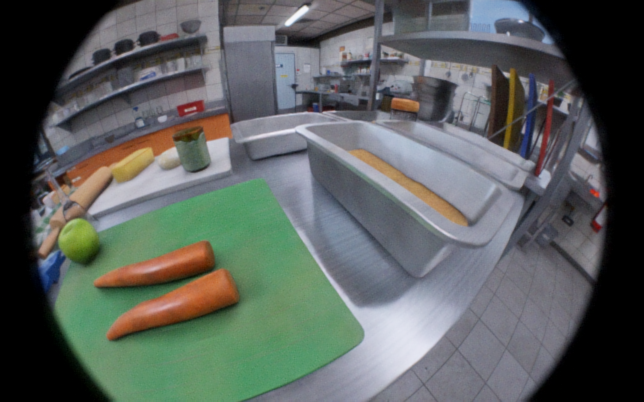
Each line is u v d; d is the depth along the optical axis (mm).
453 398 455
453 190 215
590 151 530
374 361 113
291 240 203
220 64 1591
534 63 230
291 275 167
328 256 205
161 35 1029
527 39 168
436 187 239
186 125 1413
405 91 2056
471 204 194
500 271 1030
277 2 1871
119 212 252
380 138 320
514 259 1097
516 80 286
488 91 1455
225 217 231
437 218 111
